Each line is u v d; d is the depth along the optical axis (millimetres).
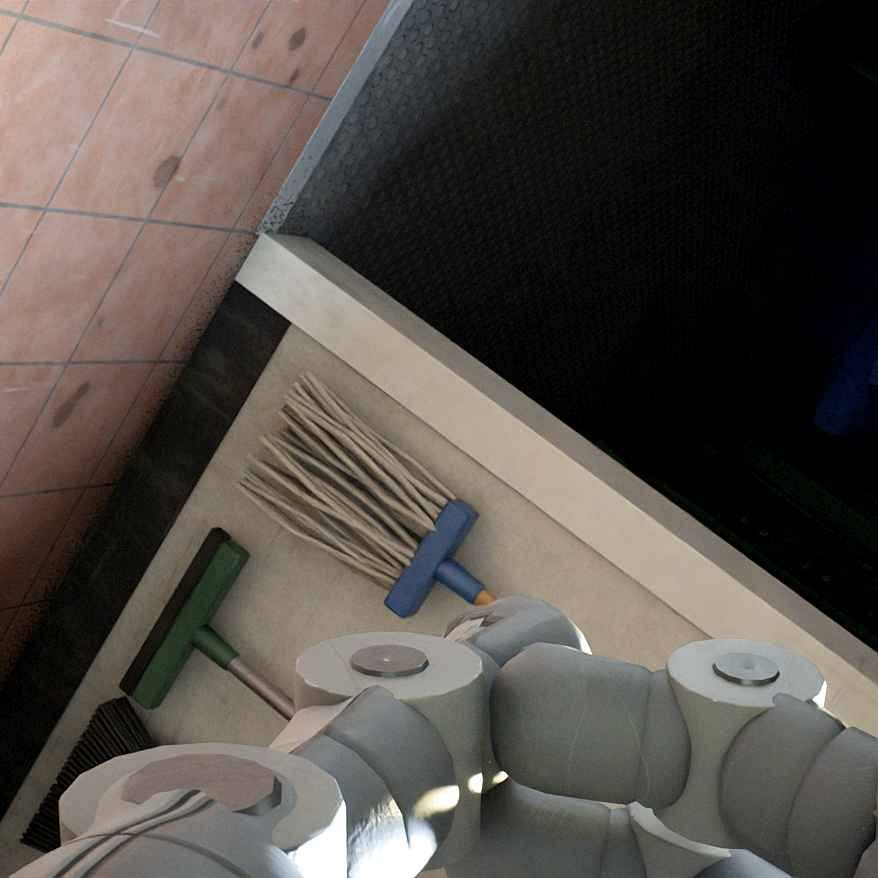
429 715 166
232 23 1993
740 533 4604
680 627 2161
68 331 2114
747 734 165
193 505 2421
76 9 1750
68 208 1956
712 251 4238
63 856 117
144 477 2444
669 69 3234
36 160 1852
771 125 3995
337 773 150
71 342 2135
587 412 4207
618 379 4252
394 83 2401
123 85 1897
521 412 2267
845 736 160
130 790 138
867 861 147
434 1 2348
